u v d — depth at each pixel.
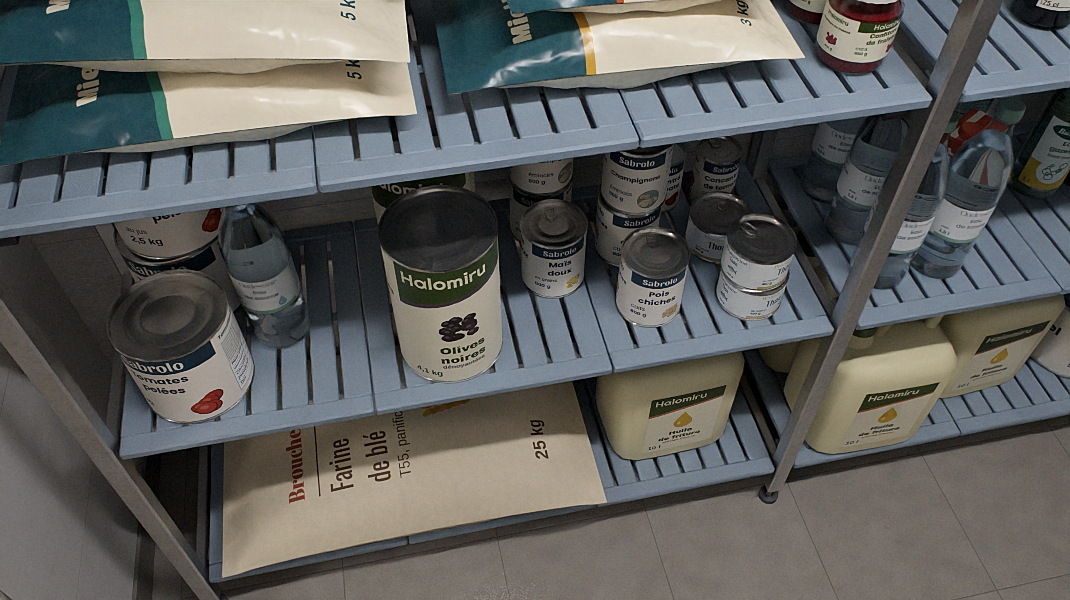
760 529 1.741
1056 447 1.860
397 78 0.971
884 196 1.151
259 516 1.490
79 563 1.377
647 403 1.519
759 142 1.513
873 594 1.658
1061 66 1.044
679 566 1.693
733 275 1.297
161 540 1.389
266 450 1.562
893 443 1.690
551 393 1.652
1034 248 1.446
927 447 1.859
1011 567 1.693
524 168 1.317
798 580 1.675
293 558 1.489
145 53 0.844
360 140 0.958
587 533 1.735
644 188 1.284
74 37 0.832
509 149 0.948
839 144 1.404
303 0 0.879
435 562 1.697
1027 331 1.633
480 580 1.674
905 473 1.820
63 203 0.894
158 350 1.126
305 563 1.557
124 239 1.217
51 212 0.886
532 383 1.277
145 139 0.901
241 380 1.238
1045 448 1.858
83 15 0.833
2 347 1.240
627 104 1.000
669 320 1.341
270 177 0.919
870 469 1.826
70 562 1.346
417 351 1.232
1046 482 1.808
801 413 1.522
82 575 1.381
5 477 1.189
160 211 0.897
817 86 1.020
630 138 0.960
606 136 0.962
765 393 1.779
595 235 1.424
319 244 1.449
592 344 1.320
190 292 1.188
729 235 1.288
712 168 1.426
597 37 0.959
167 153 0.944
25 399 1.285
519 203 1.381
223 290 1.185
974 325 1.590
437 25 1.022
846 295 1.295
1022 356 1.712
